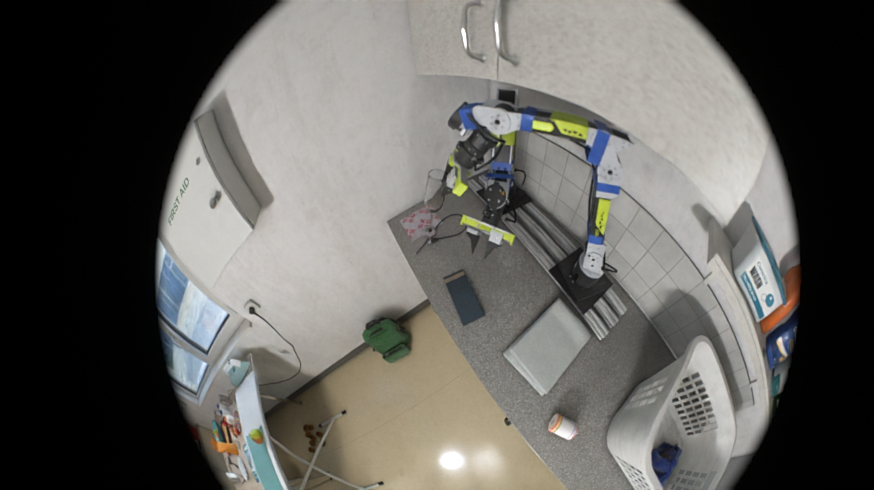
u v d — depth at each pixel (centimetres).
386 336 118.3
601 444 39.8
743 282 12.9
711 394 22.6
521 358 53.7
